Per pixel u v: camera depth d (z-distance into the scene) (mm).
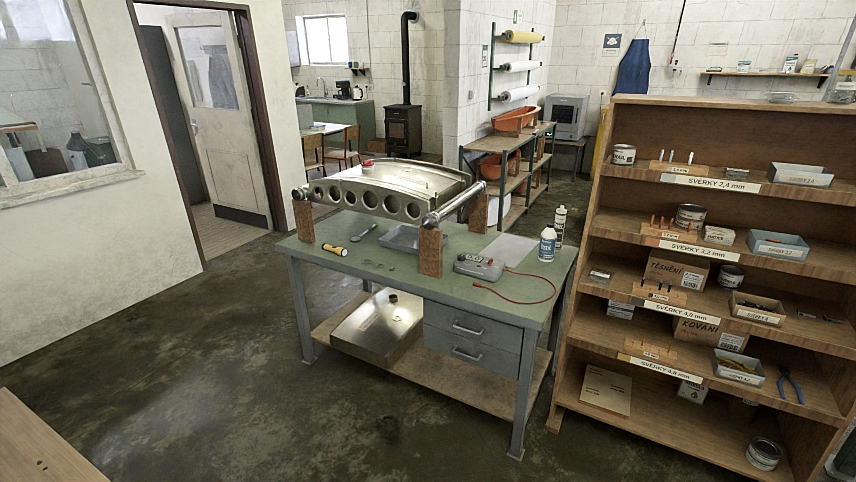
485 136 4114
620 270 1812
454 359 2197
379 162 2230
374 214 1855
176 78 4320
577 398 1963
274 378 2305
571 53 5601
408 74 6591
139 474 1786
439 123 6991
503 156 3486
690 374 1548
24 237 2374
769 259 1382
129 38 2628
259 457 1858
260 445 1914
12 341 2423
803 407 1398
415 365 2156
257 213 4160
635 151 1574
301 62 7942
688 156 1640
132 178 2810
